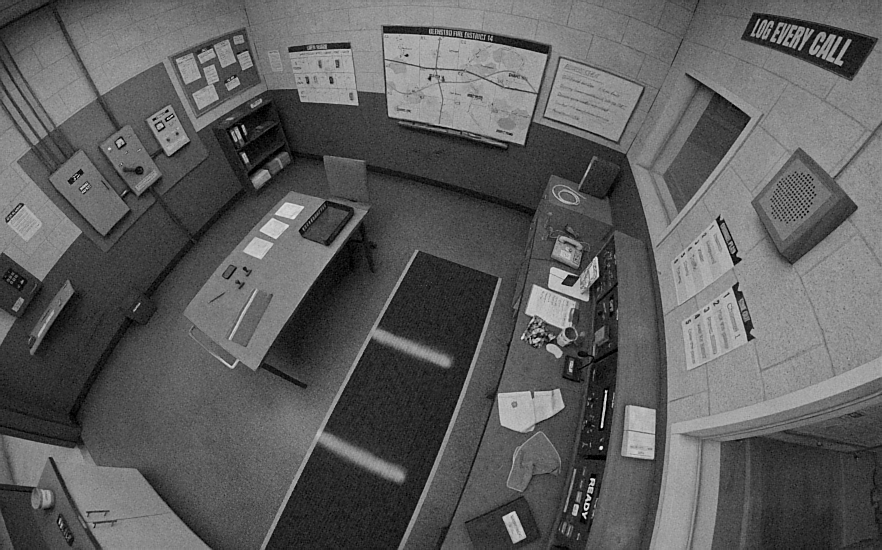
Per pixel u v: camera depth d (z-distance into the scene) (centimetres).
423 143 278.6
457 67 197.3
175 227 227.6
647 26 113.4
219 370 182.5
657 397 87.4
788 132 41.8
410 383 191.5
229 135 236.5
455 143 265.0
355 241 254.1
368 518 134.9
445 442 168.0
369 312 223.6
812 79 27.0
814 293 32.8
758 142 56.8
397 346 207.7
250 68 233.5
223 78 208.9
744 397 48.0
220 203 279.6
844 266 24.2
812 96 28.9
